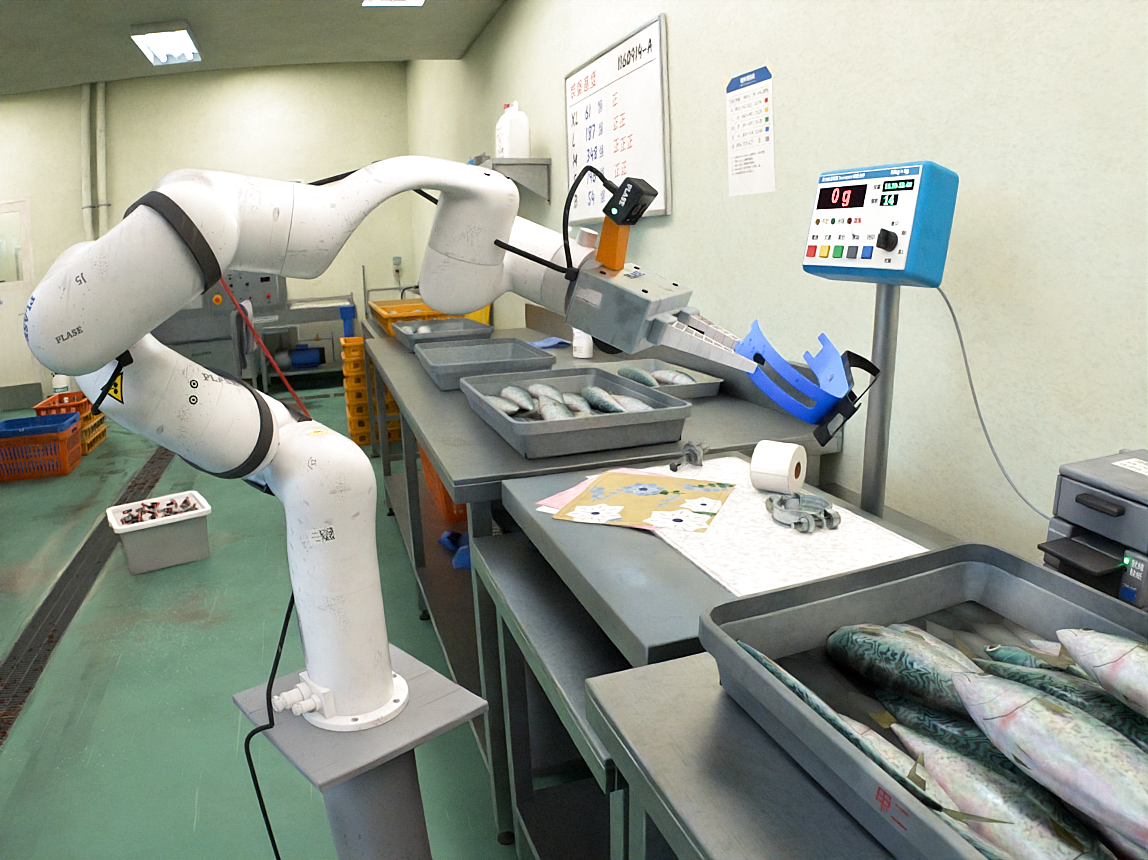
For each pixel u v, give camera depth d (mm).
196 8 3166
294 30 3791
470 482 1300
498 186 674
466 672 1878
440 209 688
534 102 3343
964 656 601
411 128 7348
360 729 767
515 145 3161
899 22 1206
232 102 6975
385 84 7437
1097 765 347
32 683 2028
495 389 1888
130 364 611
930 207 946
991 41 1019
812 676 630
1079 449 980
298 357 7231
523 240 748
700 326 739
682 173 2090
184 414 636
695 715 610
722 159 1875
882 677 575
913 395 1326
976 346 1165
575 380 1951
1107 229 888
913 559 719
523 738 1349
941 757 472
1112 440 921
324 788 679
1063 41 890
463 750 1860
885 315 1096
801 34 1486
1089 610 607
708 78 1883
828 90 1437
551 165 3198
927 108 1188
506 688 1318
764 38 1617
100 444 5245
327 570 739
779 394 673
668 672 680
